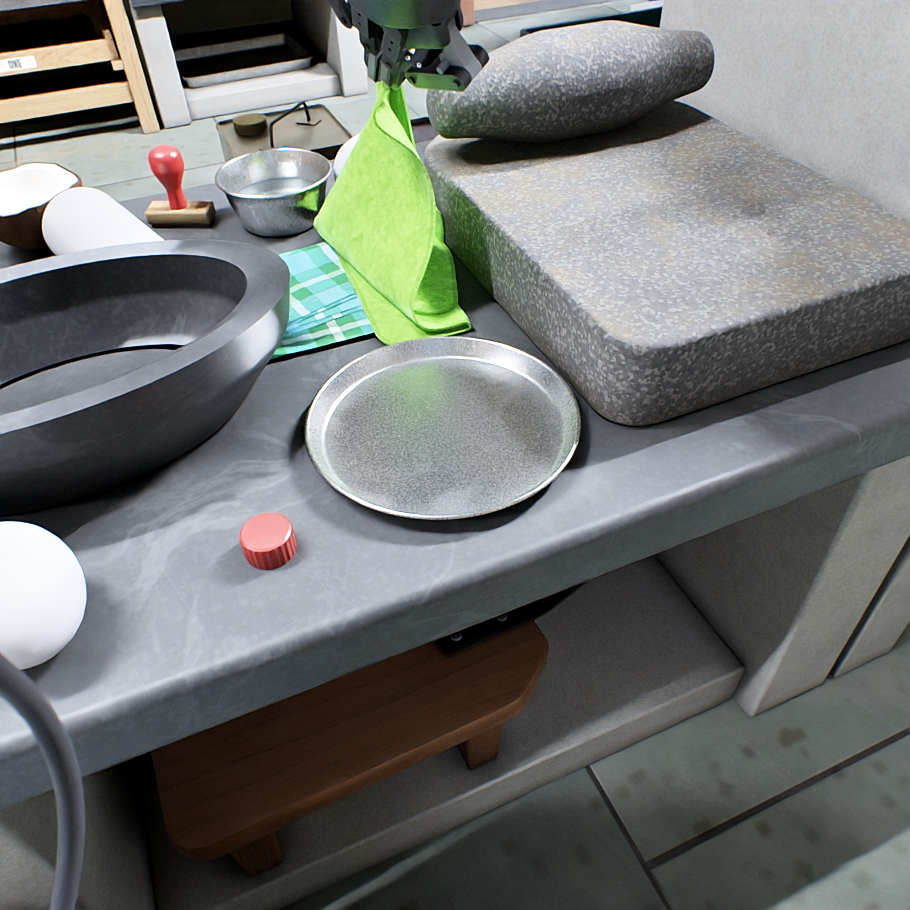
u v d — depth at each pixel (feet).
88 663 1.235
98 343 1.711
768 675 2.729
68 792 0.565
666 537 1.521
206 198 2.455
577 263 1.686
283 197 2.125
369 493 1.483
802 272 1.635
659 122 2.259
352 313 1.924
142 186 6.550
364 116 7.592
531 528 1.417
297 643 1.263
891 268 1.638
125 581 1.353
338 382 1.697
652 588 3.109
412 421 1.633
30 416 1.260
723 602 2.855
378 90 1.717
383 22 1.304
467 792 2.537
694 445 1.567
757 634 2.712
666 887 2.525
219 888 2.345
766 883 2.526
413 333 1.860
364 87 7.986
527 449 1.561
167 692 1.206
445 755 2.629
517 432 1.599
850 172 2.277
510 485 1.489
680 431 1.598
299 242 2.229
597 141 2.170
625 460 1.540
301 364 1.801
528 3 10.443
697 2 2.640
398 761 2.189
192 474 1.543
